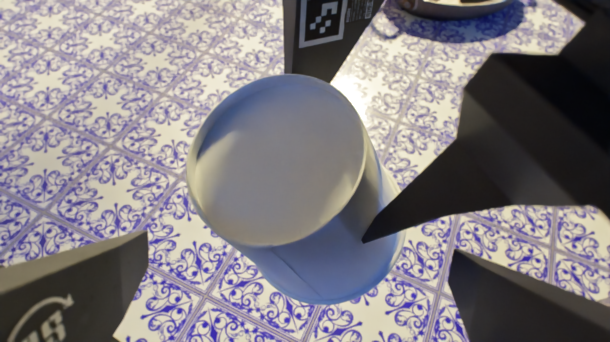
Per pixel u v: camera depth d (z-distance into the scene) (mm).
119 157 273
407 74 342
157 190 258
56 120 290
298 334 209
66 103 301
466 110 57
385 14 396
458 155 73
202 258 231
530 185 52
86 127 288
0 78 314
